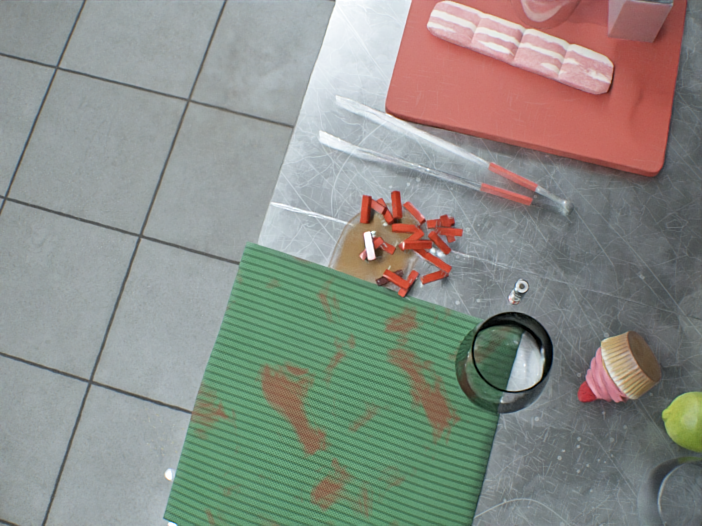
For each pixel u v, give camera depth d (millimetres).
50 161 1964
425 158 1029
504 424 954
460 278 994
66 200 1941
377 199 1018
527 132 1018
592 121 1020
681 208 1009
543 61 1025
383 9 1076
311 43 2020
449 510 931
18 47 2035
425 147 1032
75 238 1919
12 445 1813
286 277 995
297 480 942
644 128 1017
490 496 936
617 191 1015
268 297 991
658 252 997
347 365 970
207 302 1879
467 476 938
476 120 1023
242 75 2004
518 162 1025
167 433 1815
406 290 978
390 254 1000
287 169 1028
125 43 2030
